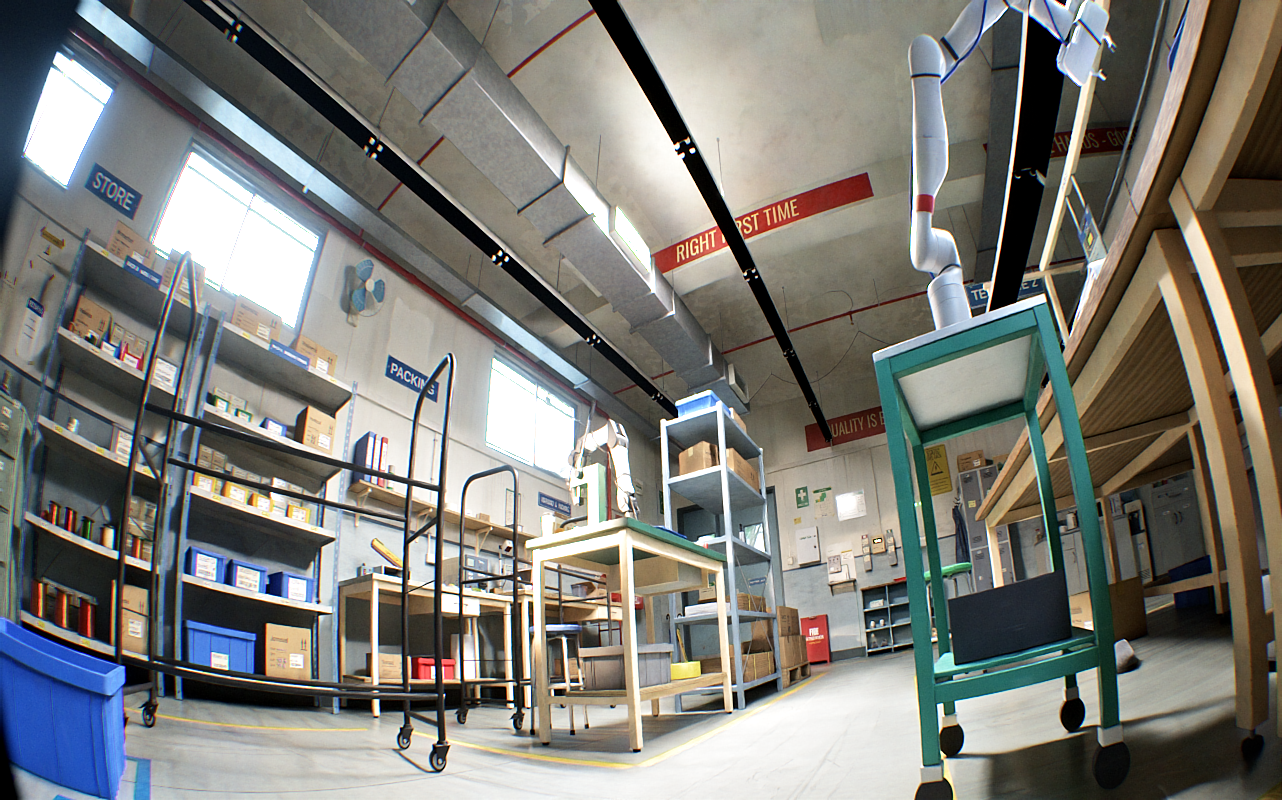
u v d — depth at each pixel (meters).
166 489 1.302
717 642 7.641
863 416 7.248
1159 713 0.726
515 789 1.167
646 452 7.750
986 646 0.758
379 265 3.254
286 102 1.902
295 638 2.010
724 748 1.689
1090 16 0.681
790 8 2.498
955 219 4.321
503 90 2.203
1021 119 1.504
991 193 3.347
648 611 2.958
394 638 3.098
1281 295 0.590
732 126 3.348
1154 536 4.896
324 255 2.680
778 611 4.097
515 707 3.603
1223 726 0.485
